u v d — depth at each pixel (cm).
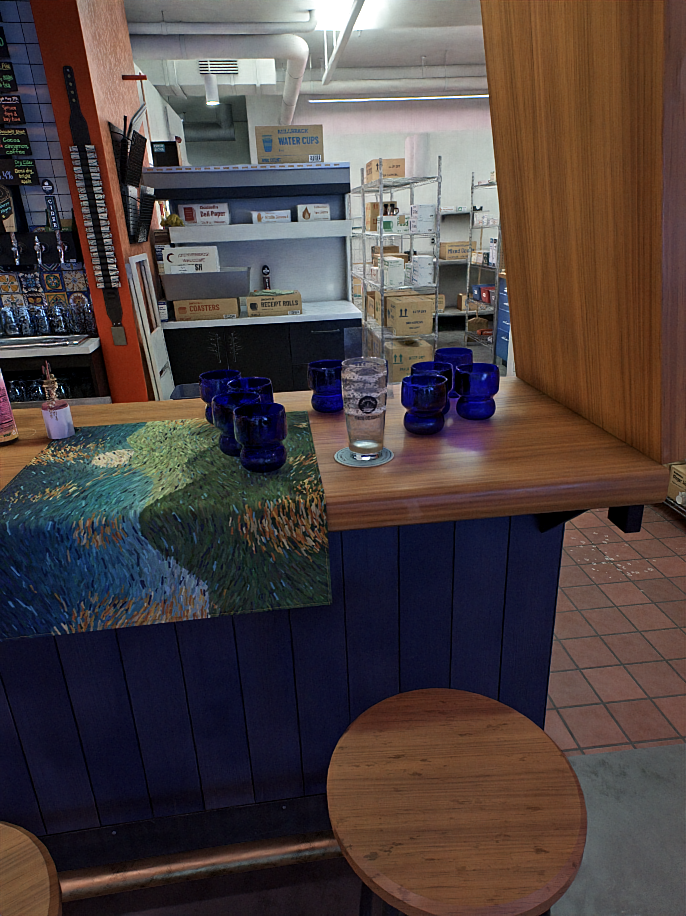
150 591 89.2
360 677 138.0
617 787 162.9
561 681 198.9
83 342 302.9
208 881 144.2
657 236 81.7
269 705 137.8
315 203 395.7
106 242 293.1
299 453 105.0
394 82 758.0
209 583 89.9
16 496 92.8
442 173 780.8
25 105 292.9
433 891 66.6
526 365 139.3
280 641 131.7
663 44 72.9
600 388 107.1
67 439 116.9
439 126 860.3
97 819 143.8
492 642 138.8
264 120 832.0
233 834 150.9
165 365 358.5
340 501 88.1
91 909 140.1
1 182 293.7
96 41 287.6
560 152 101.6
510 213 127.7
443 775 79.7
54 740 134.0
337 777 80.1
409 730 86.7
